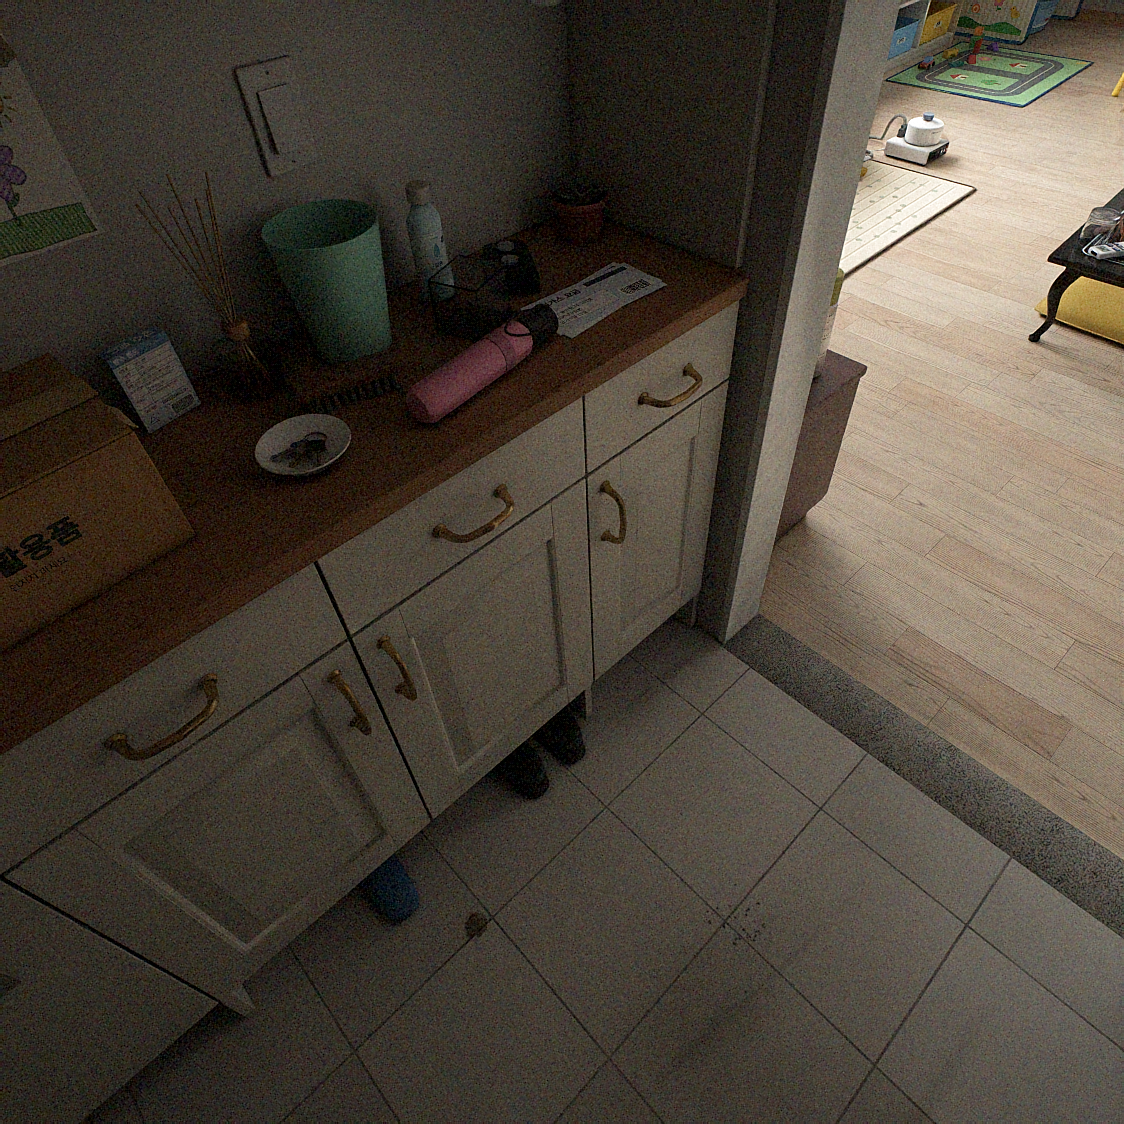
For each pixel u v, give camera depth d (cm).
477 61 103.3
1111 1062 117.2
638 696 166.1
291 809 101.7
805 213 99.8
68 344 86.6
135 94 78.7
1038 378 236.0
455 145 107.7
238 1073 122.4
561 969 130.2
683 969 129.2
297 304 93.2
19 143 74.1
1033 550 188.5
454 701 117.1
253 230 94.3
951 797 146.5
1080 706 158.7
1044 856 138.1
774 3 87.6
